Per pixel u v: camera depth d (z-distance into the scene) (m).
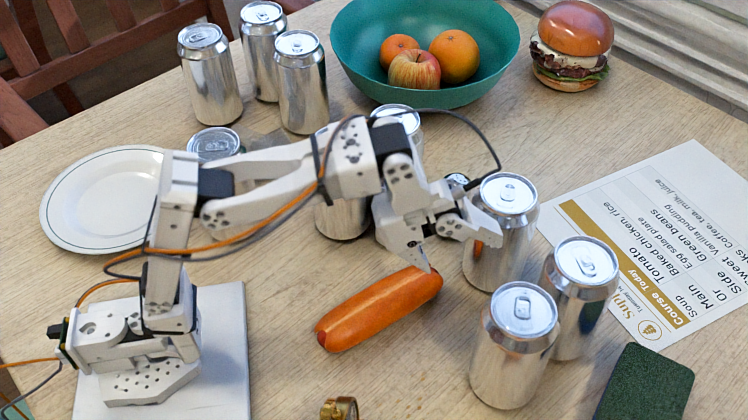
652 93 0.901
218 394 0.592
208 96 0.817
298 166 0.463
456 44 0.859
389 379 0.614
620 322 0.651
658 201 0.762
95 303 0.662
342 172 0.431
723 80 0.941
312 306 0.670
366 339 0.643
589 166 0.805
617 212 0.751
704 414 0.586
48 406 0.600
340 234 0.712
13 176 0.807
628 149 0.825
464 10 0.938
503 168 0.804
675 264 0.699
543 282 0.564
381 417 0.588
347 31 0.907
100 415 0.580
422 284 0.651
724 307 0.661
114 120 0.877
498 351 0.514
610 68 0.941
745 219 0.741
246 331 0.646
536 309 0.516
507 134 0.847
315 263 0.708
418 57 0.847
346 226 0.702
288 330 0.651
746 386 0.604
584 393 0.601
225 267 0.706
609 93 0.902
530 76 0.931
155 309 0.510
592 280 0.534
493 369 0.538
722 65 0.926
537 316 0.512
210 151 0.647
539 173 0.797
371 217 0.752
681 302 0.666
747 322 0.650
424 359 0.627
